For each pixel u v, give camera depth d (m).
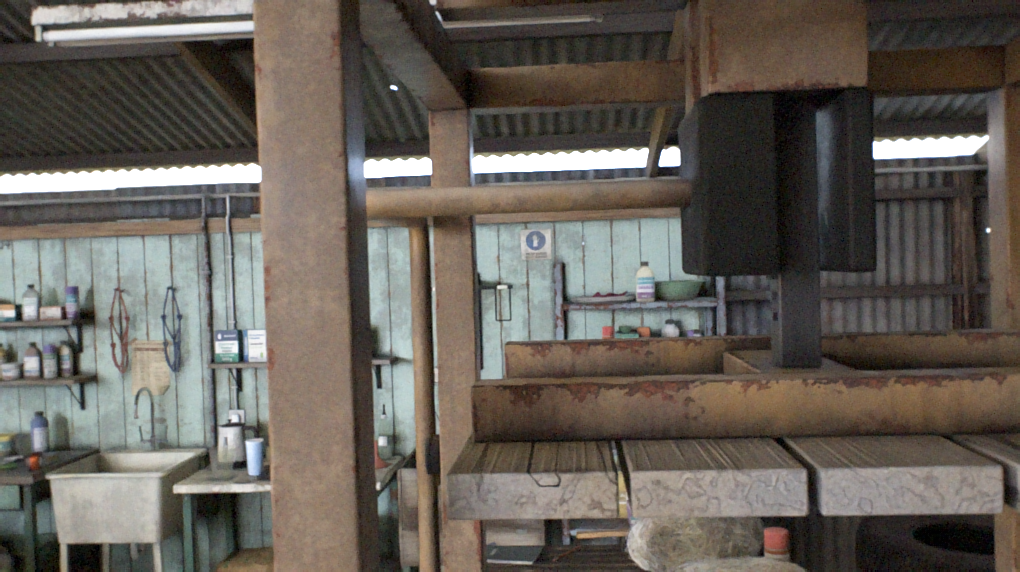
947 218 4.889
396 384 4.919
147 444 5.021
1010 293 1.325
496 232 4.862
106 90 4.232
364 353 0.641
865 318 4.933
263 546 4.993
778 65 0.903
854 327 4.929
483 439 0.796
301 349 0.611
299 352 0.611
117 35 2.484
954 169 4.711
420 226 1.367
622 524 4.487
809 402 0.777
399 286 4.903
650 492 0.675
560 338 4.406
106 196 5.187
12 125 4.571
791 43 0.902
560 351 1.190
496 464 0.714
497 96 1.366
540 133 4.785
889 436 0.774
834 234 0.952
